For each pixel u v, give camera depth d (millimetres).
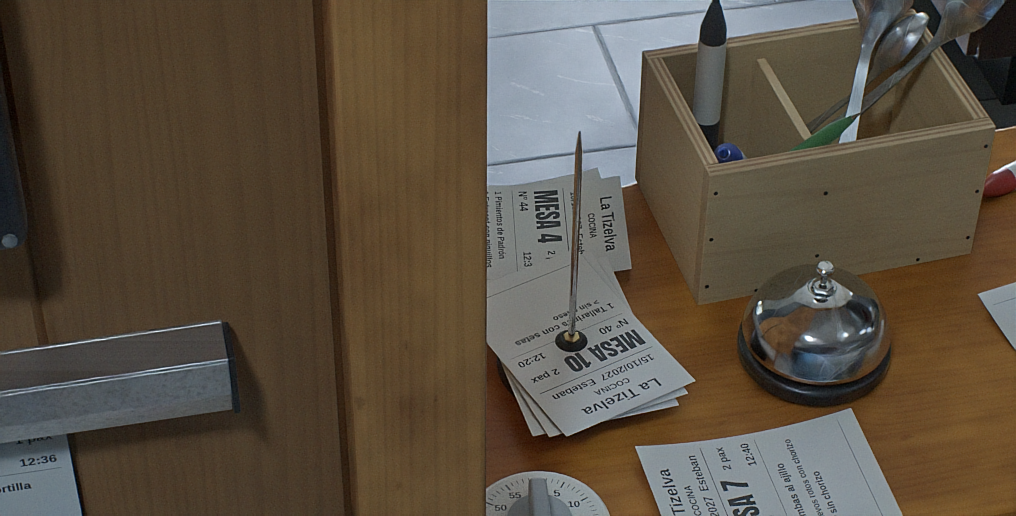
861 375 1145
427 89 814
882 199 1194
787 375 1143
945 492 1108
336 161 831
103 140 815
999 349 1186
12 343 873
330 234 874
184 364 869
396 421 930
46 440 909
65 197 829
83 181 826
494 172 3086
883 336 1152
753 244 1190
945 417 1148
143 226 847
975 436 1137
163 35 789
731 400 1157
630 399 1128
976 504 1102
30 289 857
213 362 871
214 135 825
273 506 972
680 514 1090
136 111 809
